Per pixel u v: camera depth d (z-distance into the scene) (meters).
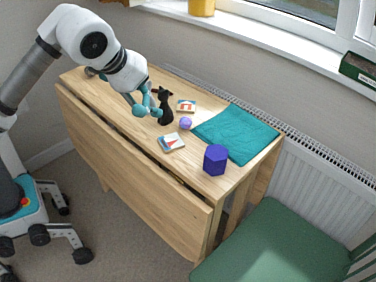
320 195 0.761
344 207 0.690
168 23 1.129
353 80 0.594
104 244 1.282
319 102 0.745
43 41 0.447
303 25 0.794
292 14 0.832
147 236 1.312
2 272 1.022
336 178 0.687
